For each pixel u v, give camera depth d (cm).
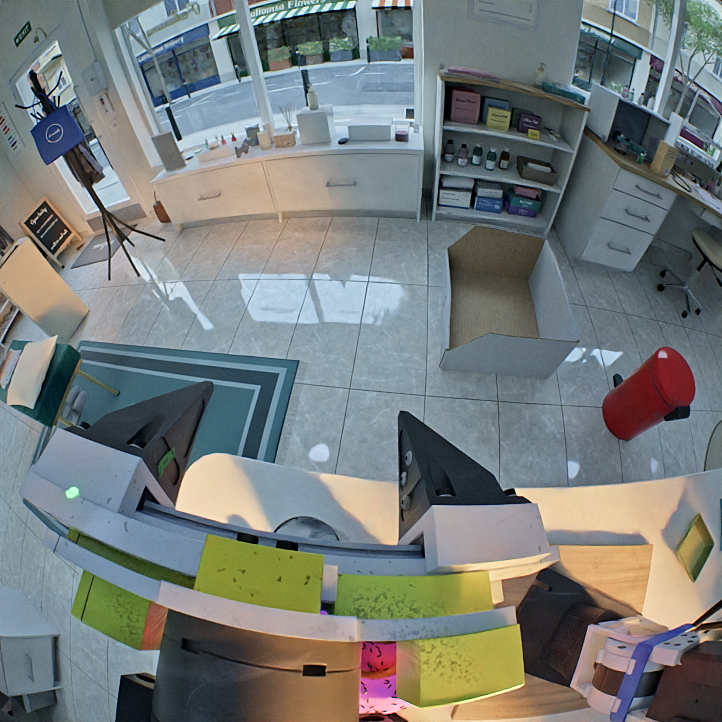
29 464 113.9
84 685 48.8
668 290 141.0
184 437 11.4
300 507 35.5
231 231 194.0
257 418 122.2
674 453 91.6
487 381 122.5
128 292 176.1
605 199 109.4
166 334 151.3
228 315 152.9
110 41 83.9
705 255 95.7
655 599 20.7
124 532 6.0
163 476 9.5
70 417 128.7
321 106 140.0
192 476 38.1
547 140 119.0
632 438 98.0
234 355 139.0
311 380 129.7
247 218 196.7
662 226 148.1
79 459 7.1
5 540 85.2
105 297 178.3
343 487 36.5
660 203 94.1
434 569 7.5
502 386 120.6
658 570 23.0
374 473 108.2
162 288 172.1
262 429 119.6
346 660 5.1
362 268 161.1
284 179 162.7
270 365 134.5
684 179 89.7
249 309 153.5
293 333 142.9
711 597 15.8
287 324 146.0
